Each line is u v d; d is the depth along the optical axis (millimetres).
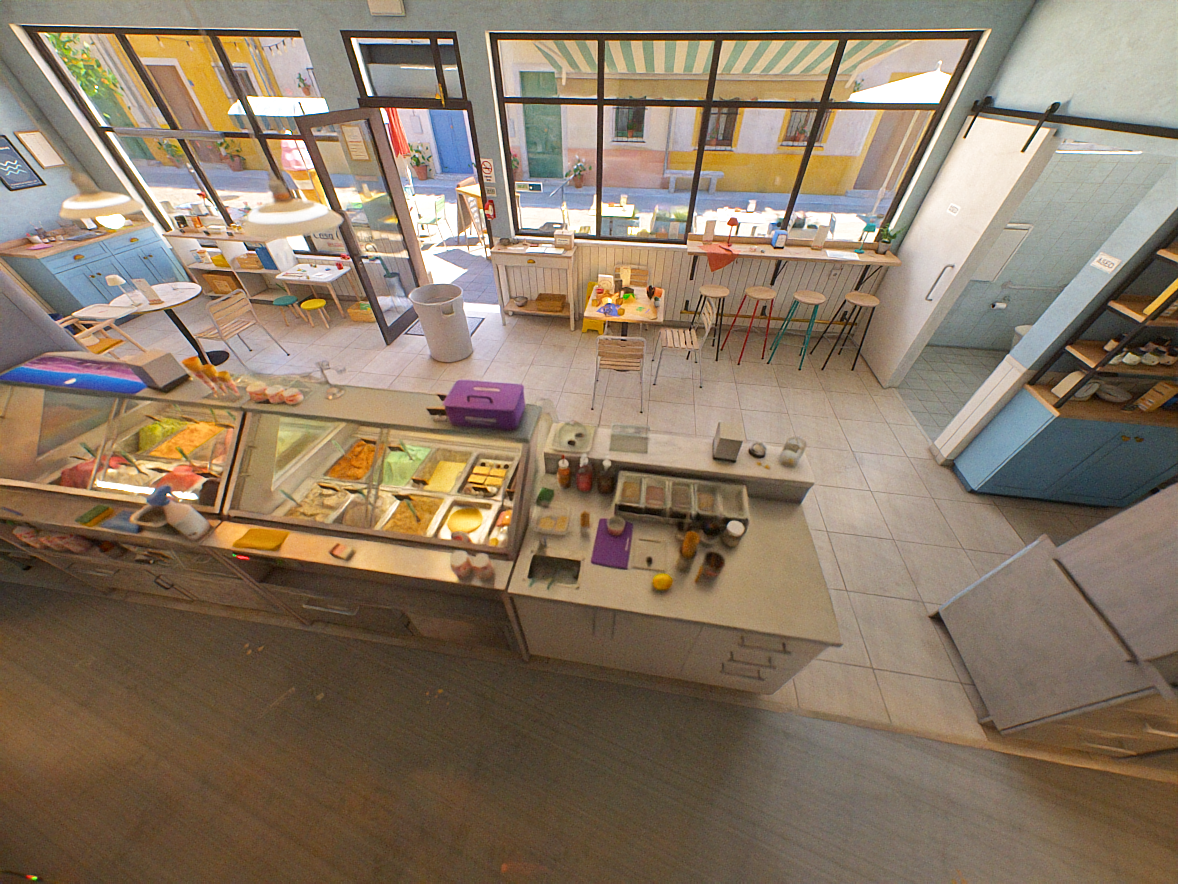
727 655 1749
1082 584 1612
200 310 5319
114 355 3836
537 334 4930
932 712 2058
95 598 2463
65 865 1655
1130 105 2272
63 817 1758
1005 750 1948
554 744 1945
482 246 7324
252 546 1690
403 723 2003
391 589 1969
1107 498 2913
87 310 3633
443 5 3426
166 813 1766
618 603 1549
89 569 2201
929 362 4517
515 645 2053
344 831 1724
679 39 3421
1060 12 2753
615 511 1810
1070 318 2449
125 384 1933
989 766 1903
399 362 4437
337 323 5092
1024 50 2995
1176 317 2148
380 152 4208
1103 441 2605
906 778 1867
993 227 3106
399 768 1876
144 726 1993
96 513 1787
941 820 1766
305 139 3339
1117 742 1743
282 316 5218
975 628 2096
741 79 5082
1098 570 1571
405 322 4950
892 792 1830
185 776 1855
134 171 4940
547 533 1742
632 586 1600
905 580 2585
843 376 4300
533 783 1840
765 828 1739
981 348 4727
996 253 3979
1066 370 2648
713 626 1512
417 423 1747
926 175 3718
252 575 1938
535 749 1930
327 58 3790
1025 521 2933
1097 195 3642
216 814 1763
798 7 3138
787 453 1937
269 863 1656
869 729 2002
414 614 1955
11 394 2000
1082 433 2588
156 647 2259
